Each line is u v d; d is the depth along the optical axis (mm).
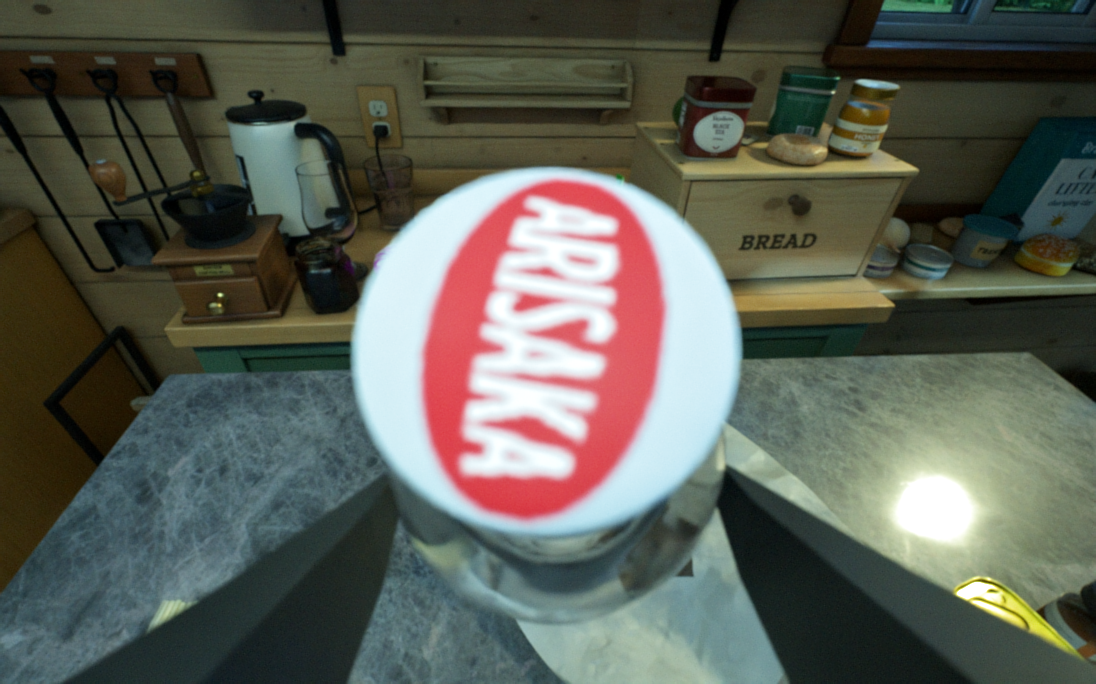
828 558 70
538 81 953
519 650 411
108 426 1217
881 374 698
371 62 918
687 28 932
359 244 884
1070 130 1006
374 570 89
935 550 491
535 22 903
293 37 882
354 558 82
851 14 927
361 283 783
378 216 976
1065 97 1085
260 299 679
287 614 65
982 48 980
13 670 389
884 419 630
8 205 1017
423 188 1055
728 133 703
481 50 923
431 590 447
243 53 891
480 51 924
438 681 392
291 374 663
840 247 800
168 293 1177
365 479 537
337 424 597
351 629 82
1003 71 1022
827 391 668
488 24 898
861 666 64
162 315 1213
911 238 1108
